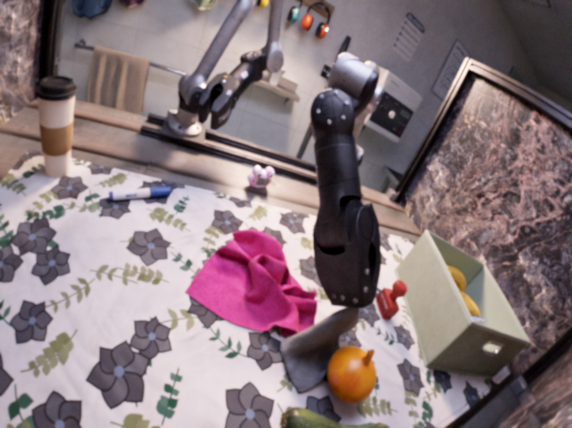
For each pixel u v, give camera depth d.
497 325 0.598
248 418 0.293
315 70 1.620
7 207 0.287
